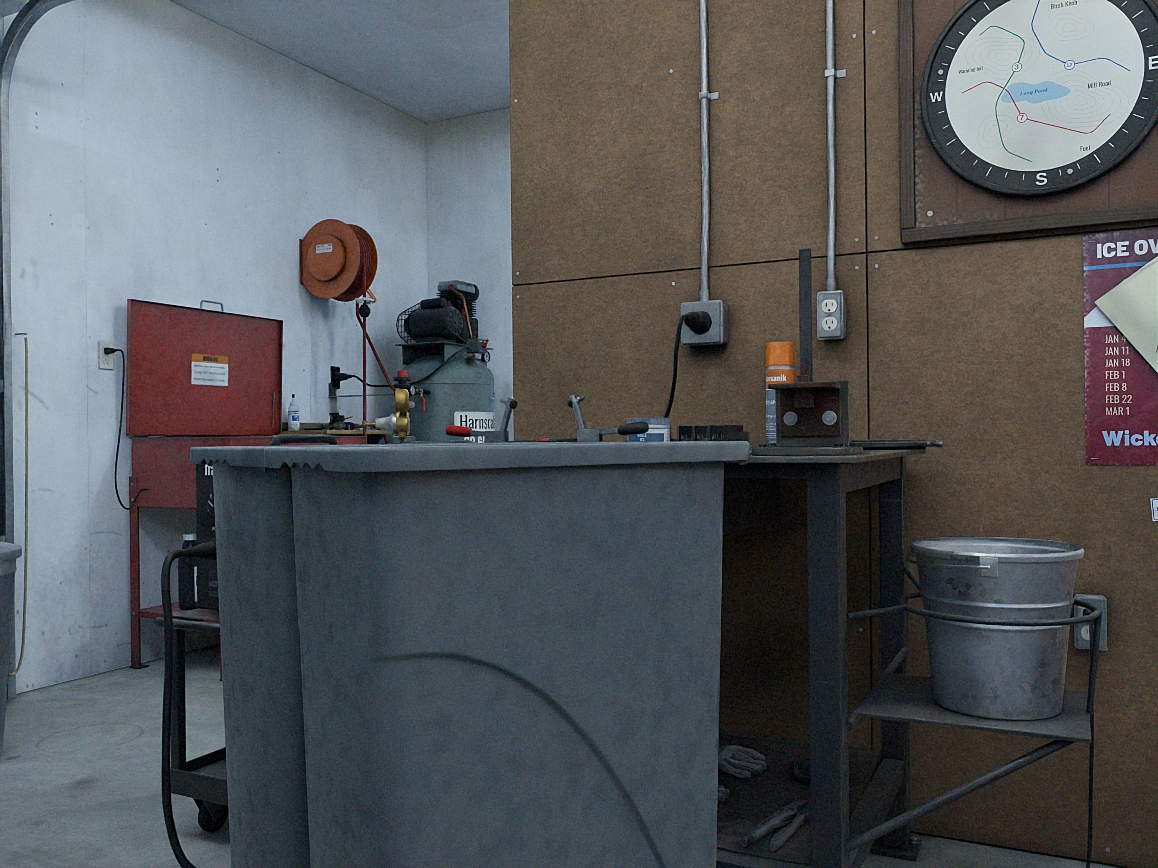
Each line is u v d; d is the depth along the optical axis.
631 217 2.445
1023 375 2.045
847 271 2.207
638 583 1.059
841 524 1.484
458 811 0.938
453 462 0.903
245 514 1.156
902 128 2.132
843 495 1.499
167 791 1.959
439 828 0.927
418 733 0.914
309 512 0.991
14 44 3.291
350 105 5.076
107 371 3.779
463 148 5.556
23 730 3.002
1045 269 2.025
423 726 0.917
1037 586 1.476
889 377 2.167
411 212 5.540
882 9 2.169
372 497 0.895
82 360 3.683
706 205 2.338
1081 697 1.625
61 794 2.451
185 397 4.058
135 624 3.803
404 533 0.898
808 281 1.974
